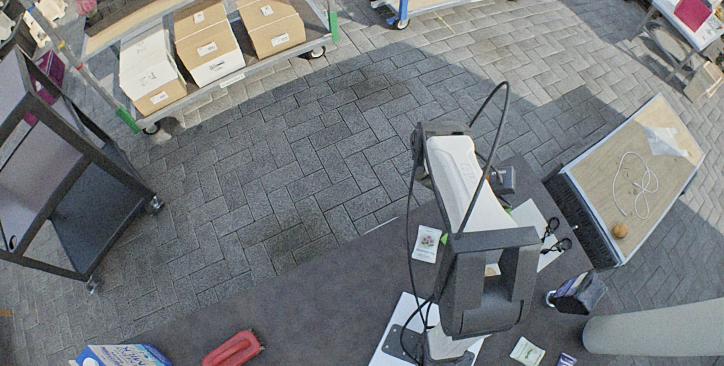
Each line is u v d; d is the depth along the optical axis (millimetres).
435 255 728
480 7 2287
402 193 1653
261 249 1537
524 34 2169
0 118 634
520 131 1804
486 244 287
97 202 1425
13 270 1407
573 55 2103
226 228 1580
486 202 338
